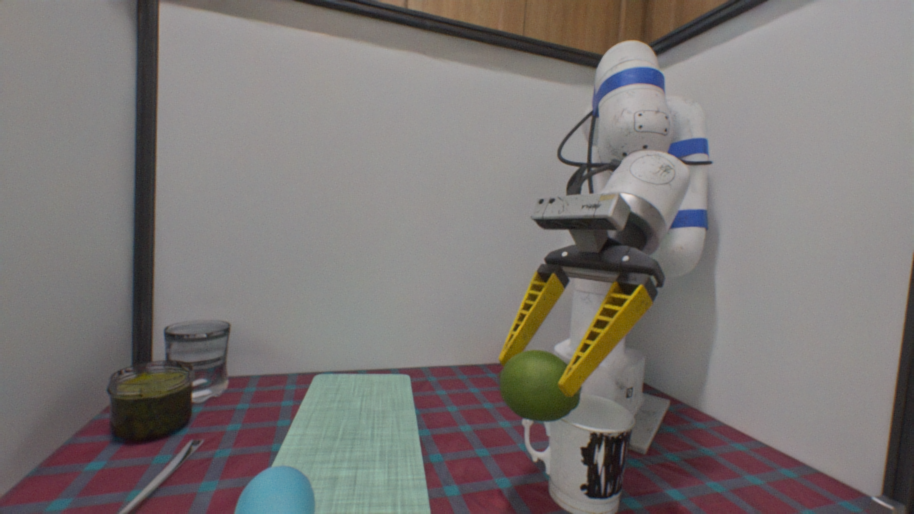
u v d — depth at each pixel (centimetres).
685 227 55.5
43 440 40.2
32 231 37.4
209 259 62.3
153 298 60.3
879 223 43.4
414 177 71.3
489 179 75.8
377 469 42.2
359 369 70.9
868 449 43.5
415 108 70.5
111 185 50.8
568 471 37.5
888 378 42.2
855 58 46.0
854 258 45.3
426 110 71.1
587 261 38.8
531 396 32.5
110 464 40.5
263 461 42.6
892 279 42.3
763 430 53.7
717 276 60.9
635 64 49.9
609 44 129.9
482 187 75.5
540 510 37.7
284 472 31.5
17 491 35.9
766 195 54.6
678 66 69.3
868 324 43.9
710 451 50.5
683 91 68.2
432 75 70.9
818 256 48.6
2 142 33.4
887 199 42.9
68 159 42.1
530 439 50.7
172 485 37.9
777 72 54.0
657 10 128.8
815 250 49.0
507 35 72.6
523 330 38.5
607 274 37.3
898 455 40.1
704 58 64.6
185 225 61.0
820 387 47.9
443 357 75.7
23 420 37.3
